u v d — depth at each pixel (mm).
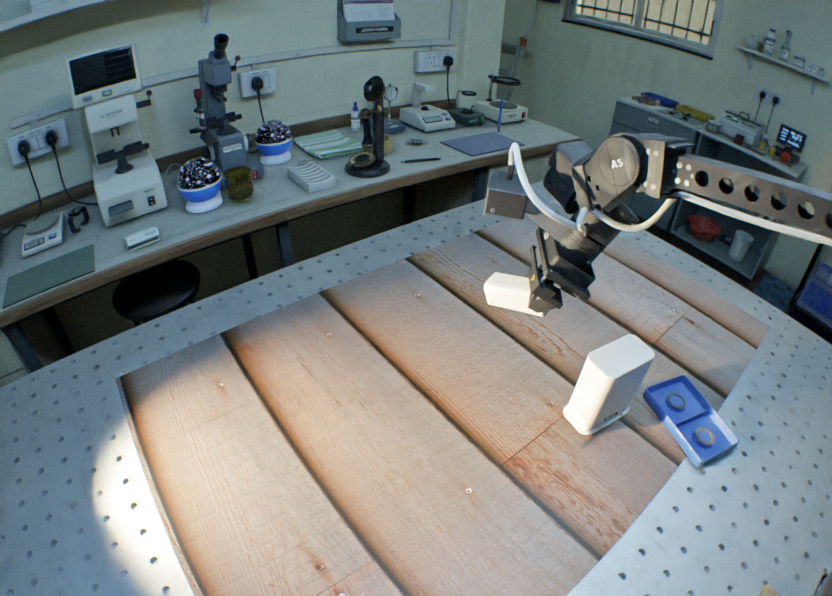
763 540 541
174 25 1145
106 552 503
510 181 522
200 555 527
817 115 1941
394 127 1656
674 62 2592
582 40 3096
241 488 617
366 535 577
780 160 2009
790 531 544
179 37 1177
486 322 935
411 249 1144
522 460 681
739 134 2149
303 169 1317
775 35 1894
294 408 743
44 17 782
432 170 1398
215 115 1257
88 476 594
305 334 885
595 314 970
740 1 2015
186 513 573
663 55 2633
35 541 486
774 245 2487
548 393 790
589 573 534
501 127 1815
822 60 1767
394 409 753
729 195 358
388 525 590
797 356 877
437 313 951
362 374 811
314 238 1959
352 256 1109
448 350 868
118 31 1045
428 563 548
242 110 1456
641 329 935
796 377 822
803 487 606
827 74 1779
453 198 1813
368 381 799
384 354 852
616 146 425
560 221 482
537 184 1513
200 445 668
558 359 858
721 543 548
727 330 943
